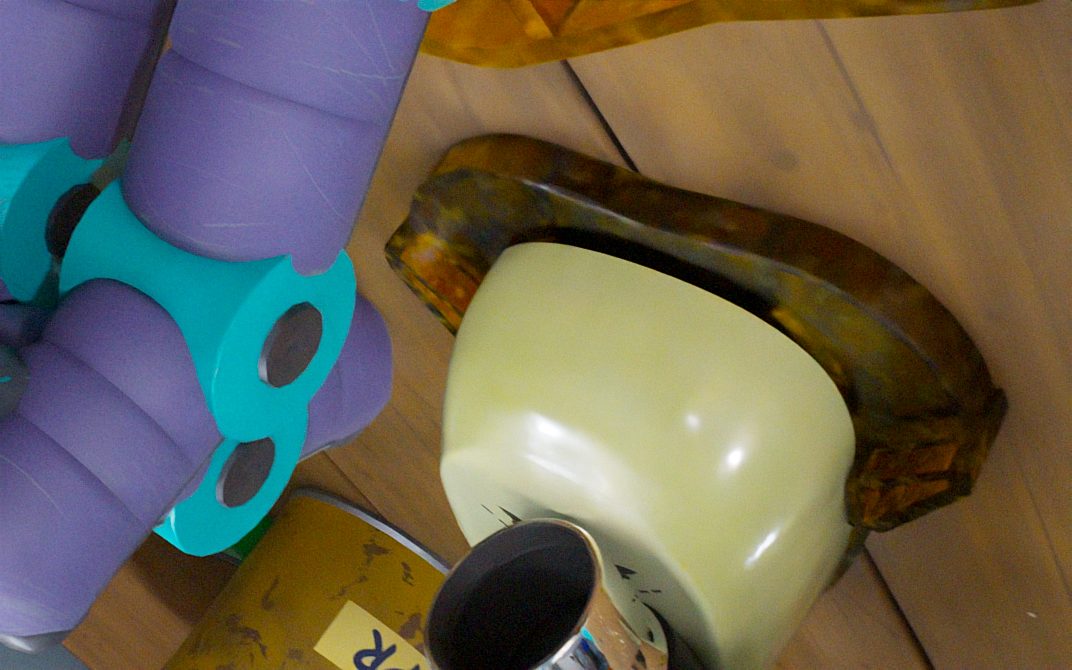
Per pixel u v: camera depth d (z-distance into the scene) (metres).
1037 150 0.148
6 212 0.086
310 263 0.079
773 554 0.198
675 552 0.193
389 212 0.273
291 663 0.423
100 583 0.077
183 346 0.077
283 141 0.075
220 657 0.434
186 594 0.619
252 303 0.076
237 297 0.076
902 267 0.181
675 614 0.209
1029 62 0.140
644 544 0.196
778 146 0.180
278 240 0.077
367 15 0.074
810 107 0.170
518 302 0.214
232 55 0.075
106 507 0.075
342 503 0.454
